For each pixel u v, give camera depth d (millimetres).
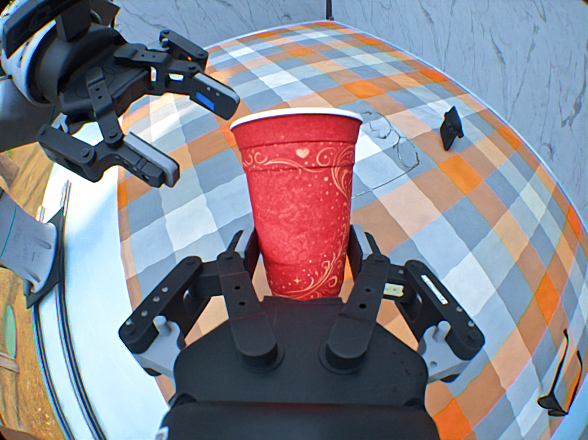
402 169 351
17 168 2022
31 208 1452
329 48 602
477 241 285
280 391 55
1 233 140
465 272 266
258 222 135
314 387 56
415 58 585
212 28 656
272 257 135
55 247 281
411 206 318
